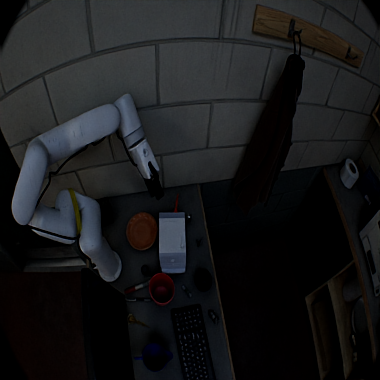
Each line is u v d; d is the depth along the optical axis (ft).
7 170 2.837
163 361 2.458
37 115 2.091
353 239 3.595
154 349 2.529
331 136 3.754
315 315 5.105
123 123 2.128
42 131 2.286
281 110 2.474
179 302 2.897
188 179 3.780
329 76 2.652
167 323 2.737
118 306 2.195
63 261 5.772
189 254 3.253
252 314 5.633
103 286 1.937
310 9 1.857
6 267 4.892
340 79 2.698
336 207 4.125
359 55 2.241
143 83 2.337
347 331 3.802
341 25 1.965
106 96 2.309
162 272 2.874
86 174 3.104
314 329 5.023
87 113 1.725
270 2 1.827
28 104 1.919
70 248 5.423
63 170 2.895
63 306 5.110
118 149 2.938
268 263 6.404
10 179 3.015
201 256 3.252
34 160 1.373
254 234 6.290
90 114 1.732
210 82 2.527
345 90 2.878
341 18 1.881
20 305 4.668
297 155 3.968
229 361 2.523
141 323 2.691
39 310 4.823
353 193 4.199
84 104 2.278
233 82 2.584
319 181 4.709
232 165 3.768
